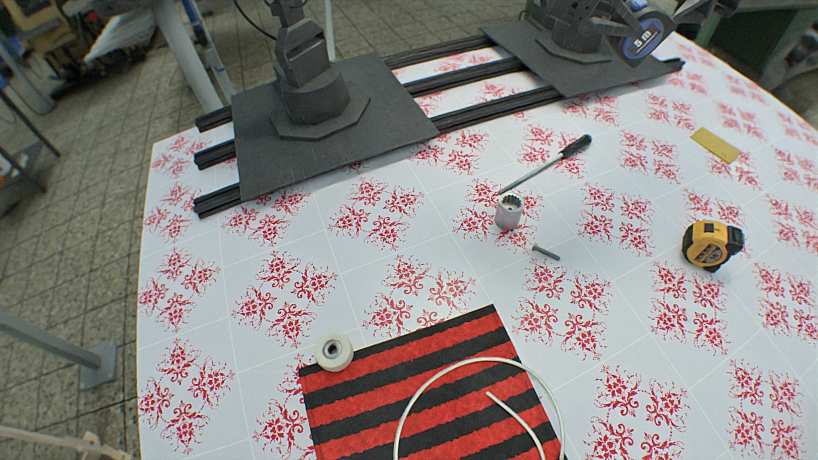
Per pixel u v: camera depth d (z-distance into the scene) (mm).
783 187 563
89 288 1454
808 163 597
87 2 1284
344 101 683
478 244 542
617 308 463
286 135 660
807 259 469
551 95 714
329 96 638
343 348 438
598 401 397
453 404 410
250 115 729
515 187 602
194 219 617
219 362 461
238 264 553
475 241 545
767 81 1291
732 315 435
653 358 418
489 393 409
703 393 382
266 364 457
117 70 2836
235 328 489
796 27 1298
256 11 3262
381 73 780
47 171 2066
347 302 503
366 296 506
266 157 642
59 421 1094
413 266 529
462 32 2551
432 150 669
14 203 1842
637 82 779
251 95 778
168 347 476
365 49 2481
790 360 384
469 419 398
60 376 1203
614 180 598
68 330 1329
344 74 791
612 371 416
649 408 383
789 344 396
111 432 1077
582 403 398
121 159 2012
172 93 2426
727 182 579
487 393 410
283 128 674
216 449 394
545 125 693
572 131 679
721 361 401
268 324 490
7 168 1843
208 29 3141
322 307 501
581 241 531
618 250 516
